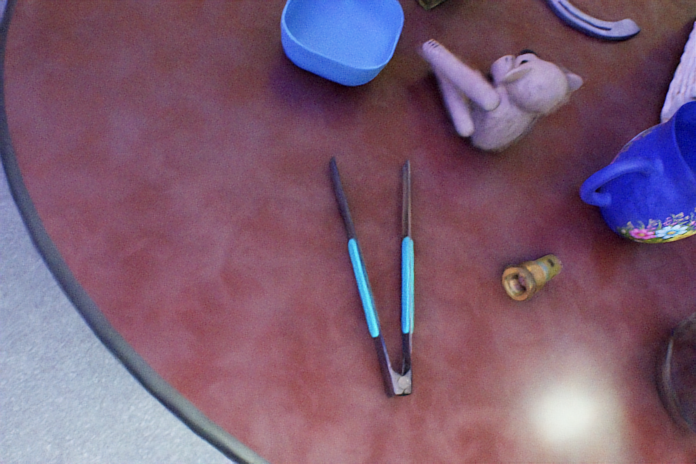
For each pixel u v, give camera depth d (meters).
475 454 0.423
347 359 0.427
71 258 0.407
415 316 0.452
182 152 0.456
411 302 0.438
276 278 0.437
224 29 0.508
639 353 0.488
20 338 0.863
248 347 0.414
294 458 0.393
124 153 0.445
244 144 0.471
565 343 0.474
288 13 0.492
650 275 0.521
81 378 0.864
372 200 0.480
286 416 0.403
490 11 0.596
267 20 0.523
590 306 0.493
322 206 0.468
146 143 0.452
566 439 0.444
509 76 0.429
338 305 0.441
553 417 0.448
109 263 0.412
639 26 0.652
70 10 0.480
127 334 0.397
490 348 0.457
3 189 0.938
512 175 0.524
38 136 0.433
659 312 0.509
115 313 0.400
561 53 0.599
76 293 0.399
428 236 0.480
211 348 0.407
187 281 0.421
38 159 0.427
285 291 0.435
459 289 0.469
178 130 0.462
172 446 0.860
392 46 0.492
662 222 0.459
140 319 0.403
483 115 0.486
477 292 0.472
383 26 0.530
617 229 0.512
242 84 0.492
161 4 0.503
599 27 0.622
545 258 0.479
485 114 0.484
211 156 0.461
